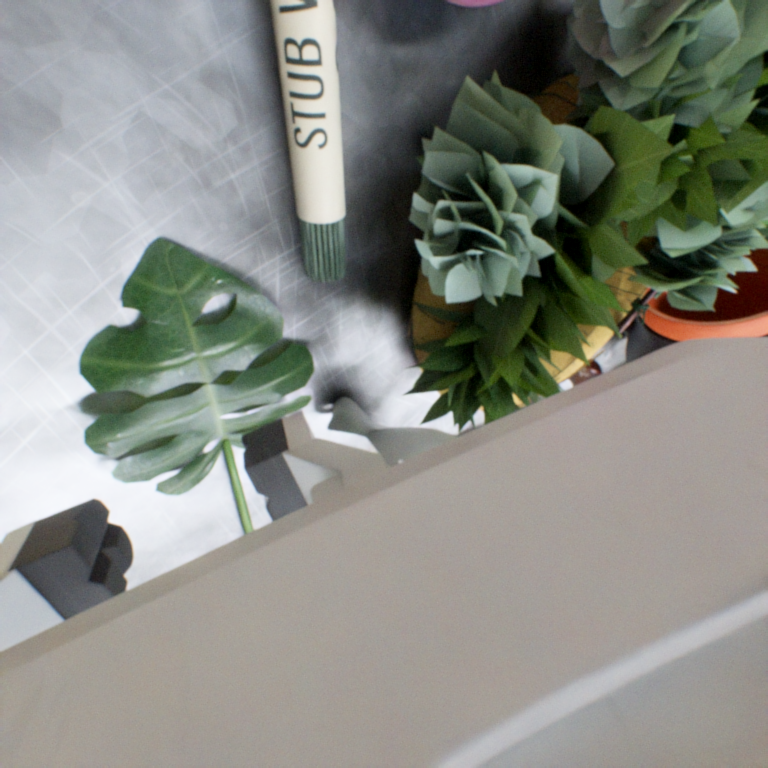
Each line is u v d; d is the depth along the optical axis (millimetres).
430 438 303
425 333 347
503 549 56
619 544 53
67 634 66
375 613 54
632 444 64
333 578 60
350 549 62
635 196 238
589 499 59
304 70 221
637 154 230
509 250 245
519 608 50
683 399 69
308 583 60
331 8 215
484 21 282
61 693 59
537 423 73
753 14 244
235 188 252
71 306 241
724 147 286
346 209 293
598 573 51
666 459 61
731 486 56
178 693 54
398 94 275
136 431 281
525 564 54
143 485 321
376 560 60
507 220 233
